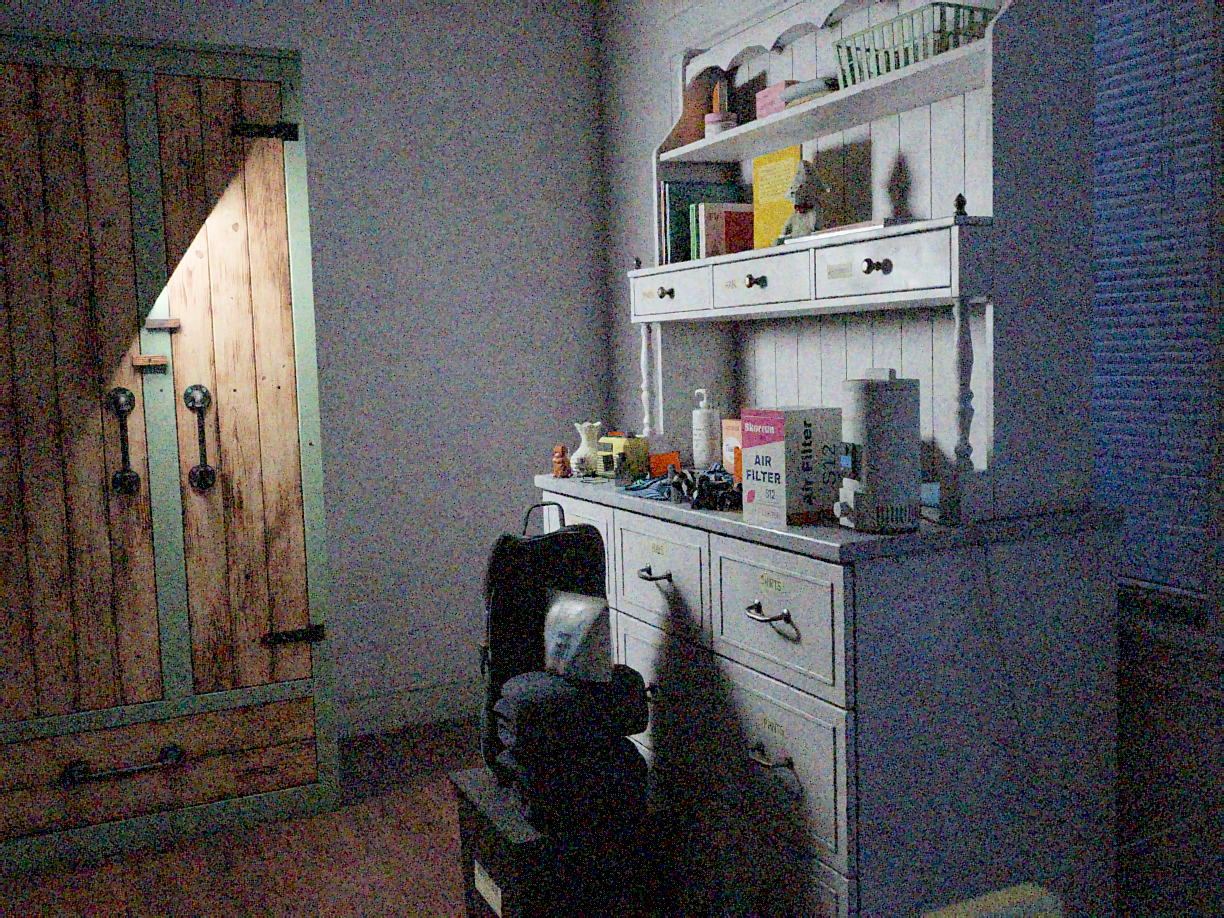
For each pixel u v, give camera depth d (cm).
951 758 186.5
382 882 265.1
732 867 211.5
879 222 209.0
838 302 212.6
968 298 186.0
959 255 183.6
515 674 222.7
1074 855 200.3
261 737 298.4
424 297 371.1
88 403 275.7
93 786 281.5
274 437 295.2
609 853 208.7
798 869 191.1
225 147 285.6
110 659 281.4
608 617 206.2
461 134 373.1
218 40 339.1
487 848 216.9
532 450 390.8
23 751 274.2
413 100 365.5
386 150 362.8
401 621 374.5
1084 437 198.2
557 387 393.4
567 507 270.9
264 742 298.9
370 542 368.4
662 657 231.6
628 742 214.8
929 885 186.1
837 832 180.9
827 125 248.2
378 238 363.4
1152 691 205.2
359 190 359.9
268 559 296.4
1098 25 208.1
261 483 294.4
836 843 181.3
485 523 385.1
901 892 183.6
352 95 357.1
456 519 380.5
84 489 276.5
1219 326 186.2
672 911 215.9
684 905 241.8
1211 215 188.7
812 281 219.5
